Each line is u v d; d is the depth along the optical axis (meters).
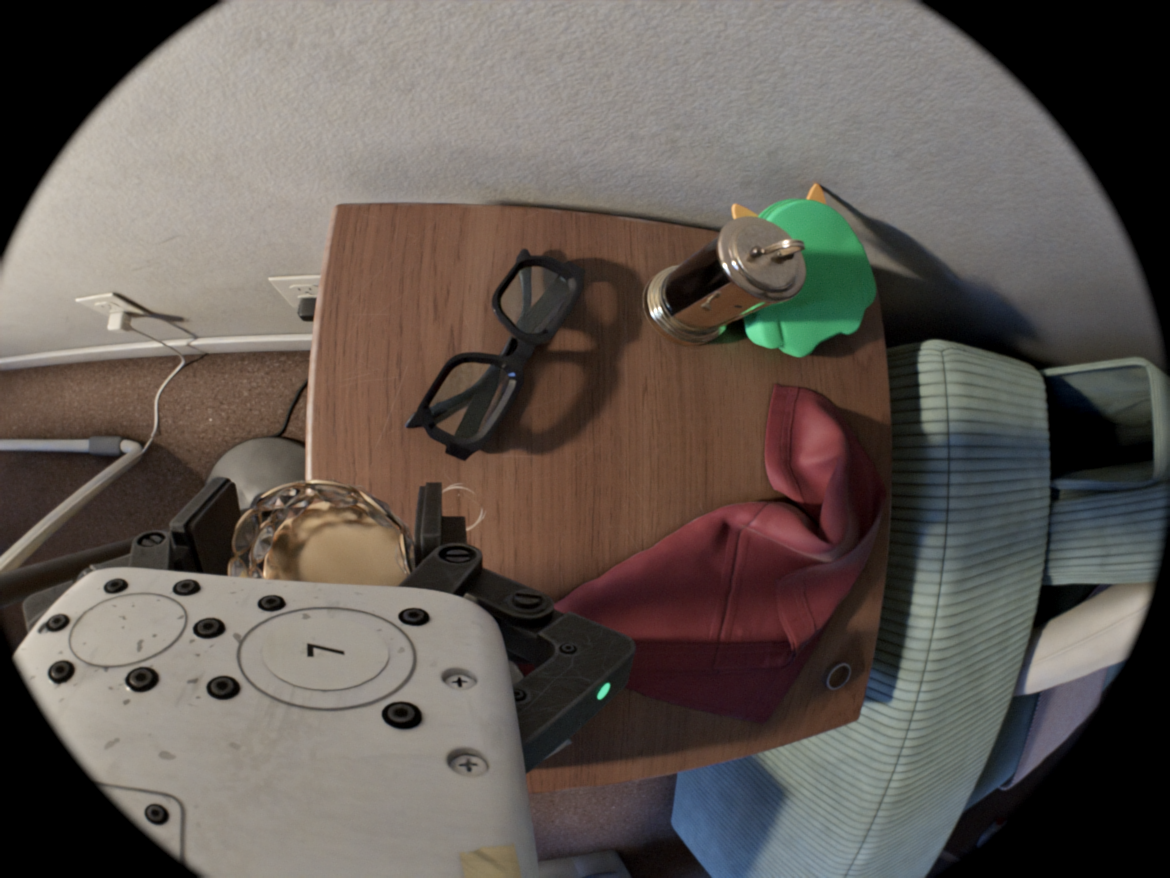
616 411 0.326
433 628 0.086
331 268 0.288
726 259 0.238
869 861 0.371
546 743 0.084
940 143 0.218
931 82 0.163
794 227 0.296
